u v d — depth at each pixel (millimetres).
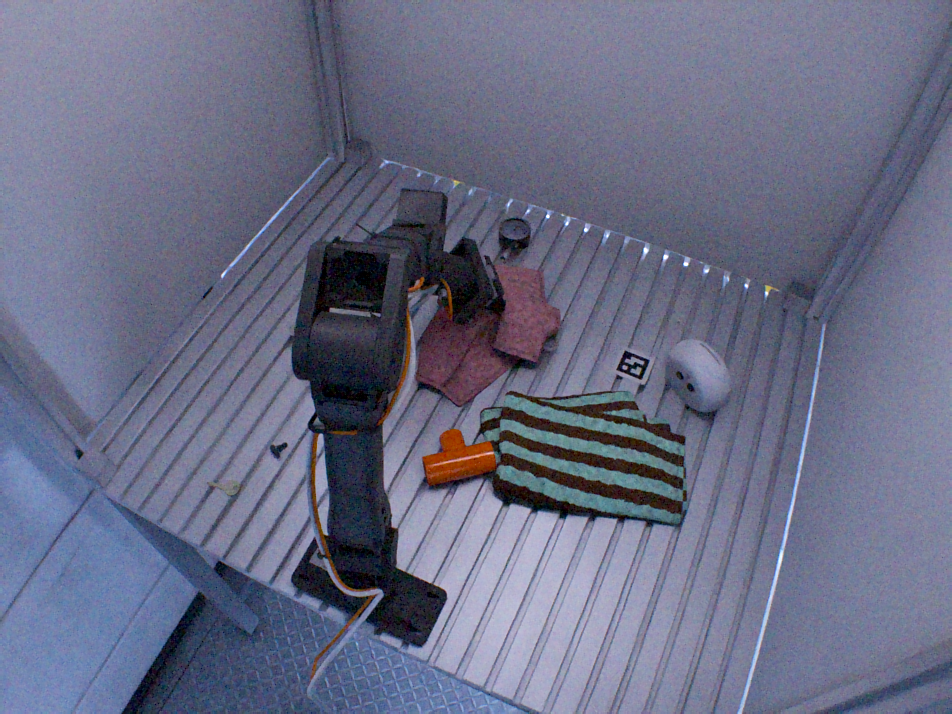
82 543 1187
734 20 837
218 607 1500
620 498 904
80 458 902
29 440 985
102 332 920
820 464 869
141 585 1422
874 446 694
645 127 1029
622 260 1181
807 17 787
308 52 1127
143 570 1412
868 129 862
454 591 852
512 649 812
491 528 903
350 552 737
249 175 1114
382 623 817
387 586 770
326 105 1221
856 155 900
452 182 1287
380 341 579
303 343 582
